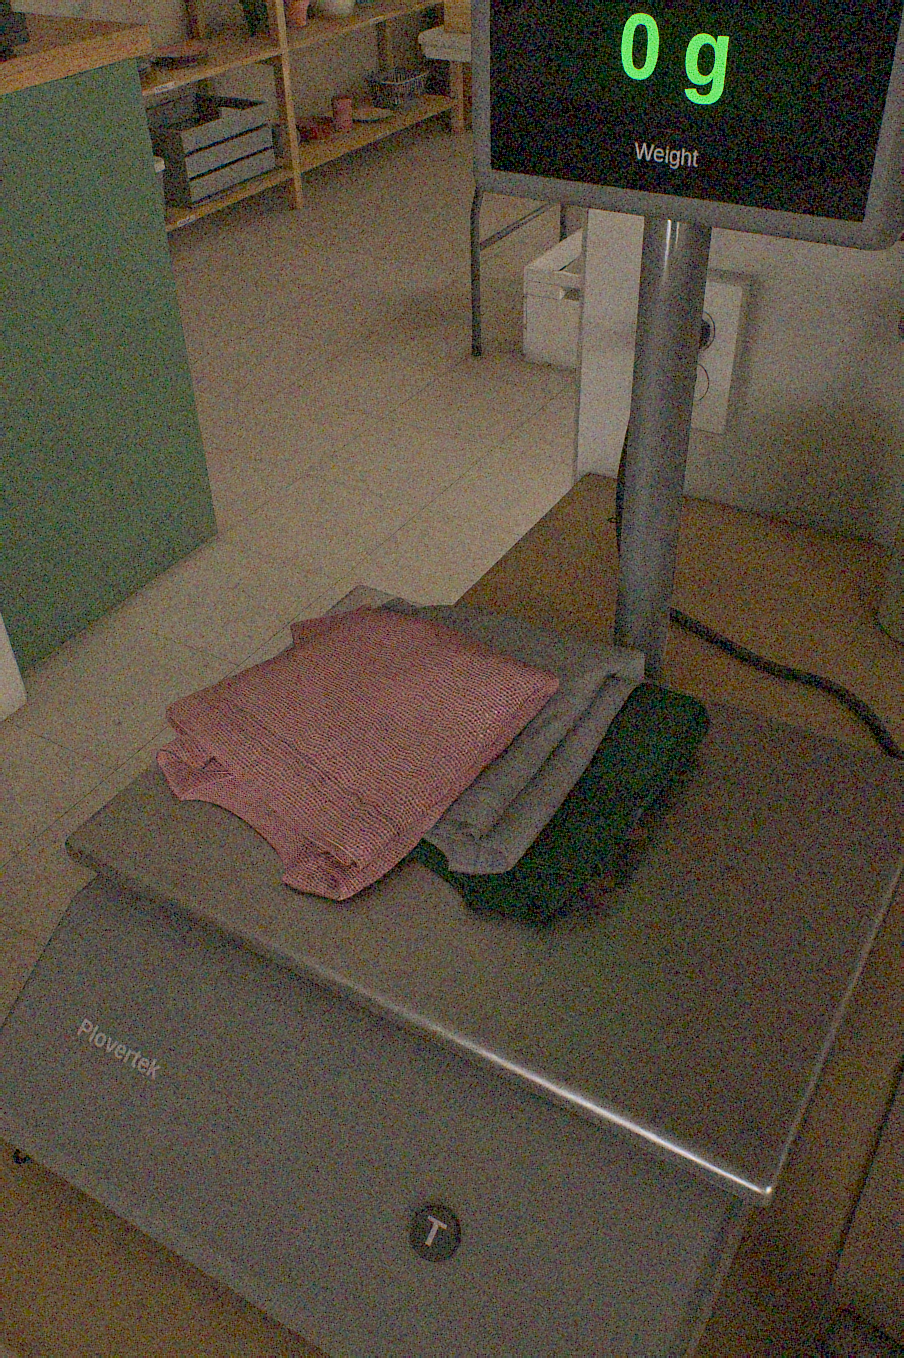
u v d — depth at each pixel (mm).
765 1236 476
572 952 459
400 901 481
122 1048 479
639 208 474
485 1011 439
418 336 3165
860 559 859
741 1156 392
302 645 589
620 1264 397
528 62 463
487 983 449
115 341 2005
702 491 945
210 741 535
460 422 2763
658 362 511
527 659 560
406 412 2811
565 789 505
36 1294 465
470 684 526
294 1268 426
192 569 2300
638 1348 386
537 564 864
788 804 519
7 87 1683
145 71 3392
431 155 4524
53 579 2049
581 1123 424
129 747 1896
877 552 866
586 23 443
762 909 473
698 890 482
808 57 411
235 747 534
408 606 624
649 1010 437
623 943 462
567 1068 419
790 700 737
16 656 2029
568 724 524
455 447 2667
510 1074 424
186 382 2187
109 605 2190
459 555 2316
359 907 479
